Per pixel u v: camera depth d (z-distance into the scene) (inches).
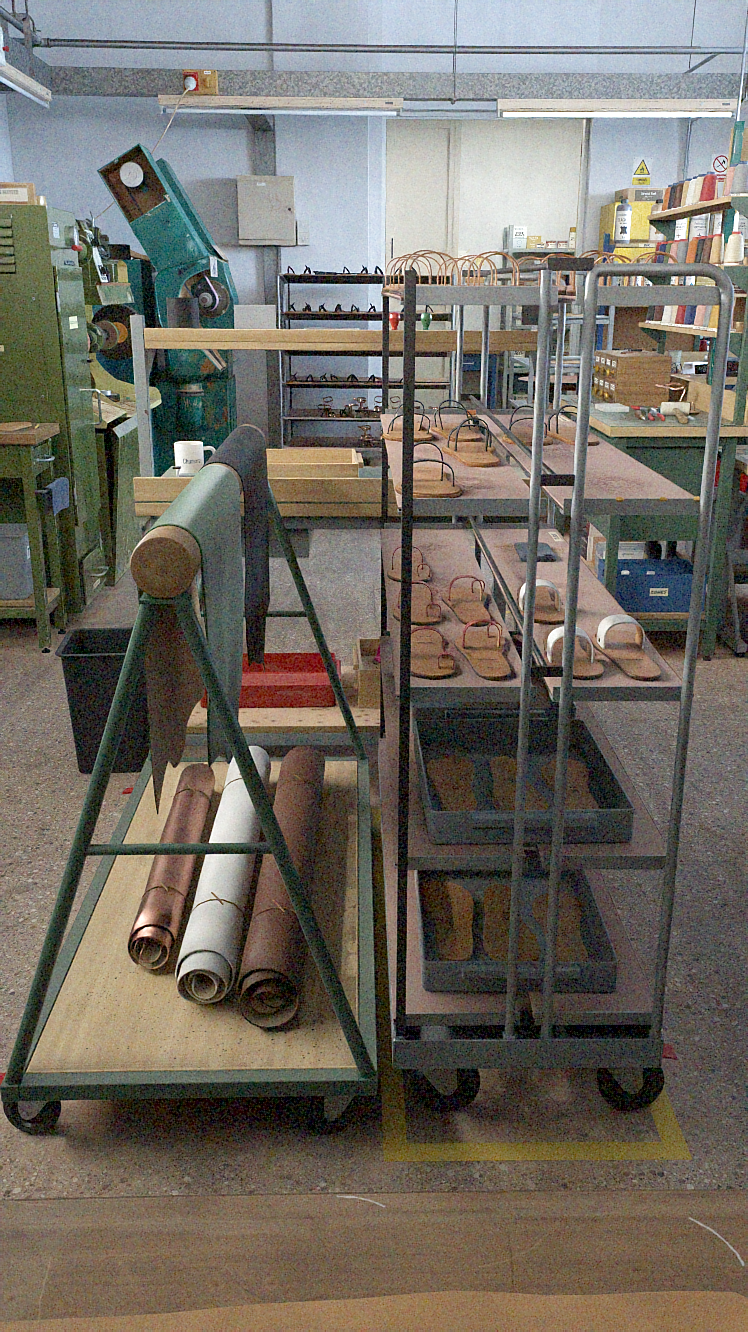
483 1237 24.20
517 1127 76.02
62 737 140.51
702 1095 79.21
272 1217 24.68
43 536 180.81
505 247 426.05
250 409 350.51
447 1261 23.62
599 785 78.98
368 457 354.49
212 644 66.57
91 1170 72.28
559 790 66.43
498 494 65.57
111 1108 77.60
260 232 328.01
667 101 283.81
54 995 79.29
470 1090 76.48
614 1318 22.20
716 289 58.36
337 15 316.59
